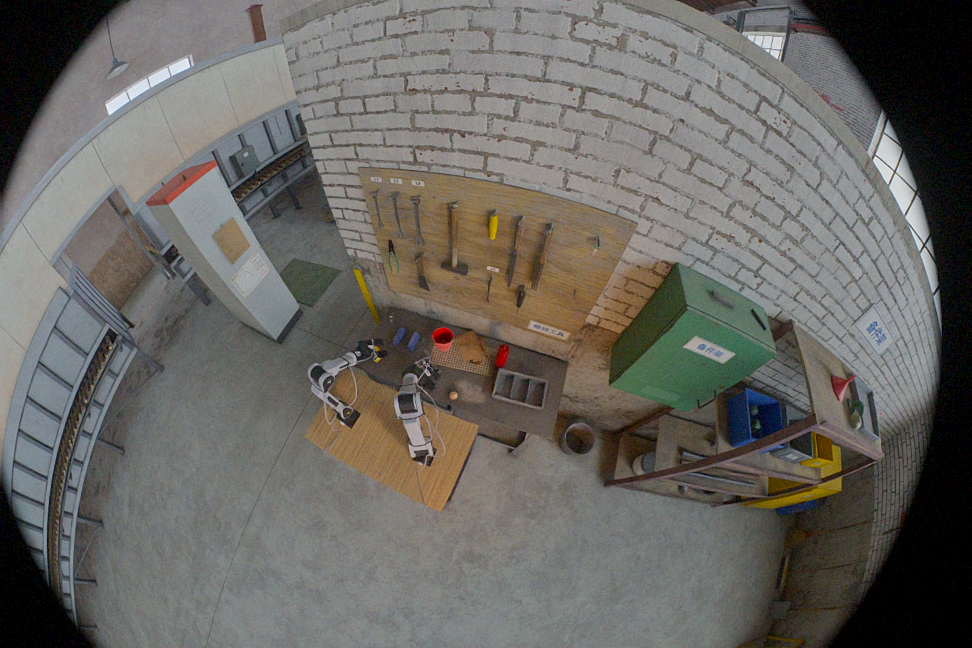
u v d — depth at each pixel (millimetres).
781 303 573
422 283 1288
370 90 618
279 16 2851
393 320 1588
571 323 1169
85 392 1059
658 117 428
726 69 222
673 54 275
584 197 714
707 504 1566
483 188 804
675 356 777
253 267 1899
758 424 781
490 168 754
